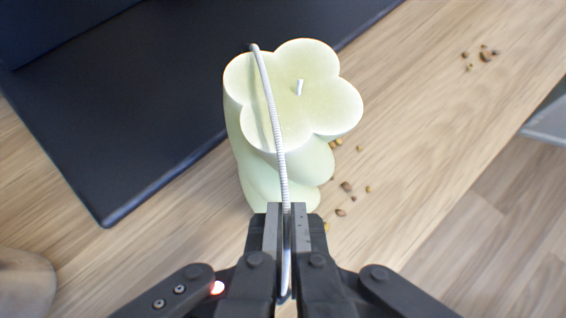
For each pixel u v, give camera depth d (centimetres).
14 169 29.8
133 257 26.9
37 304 23.0
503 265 111.2
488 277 109.4
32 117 30.3
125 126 30.2
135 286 25.9
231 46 34.8
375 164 31.2
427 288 107.3
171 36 35.1
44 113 30.5
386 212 29.2
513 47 38.1
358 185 30.2
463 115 33.9
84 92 31.7
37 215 28.1
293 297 11.4
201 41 34.9
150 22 35.8
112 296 25.6
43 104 31.0
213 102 31.7
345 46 36.6
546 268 111.2
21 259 22.5
